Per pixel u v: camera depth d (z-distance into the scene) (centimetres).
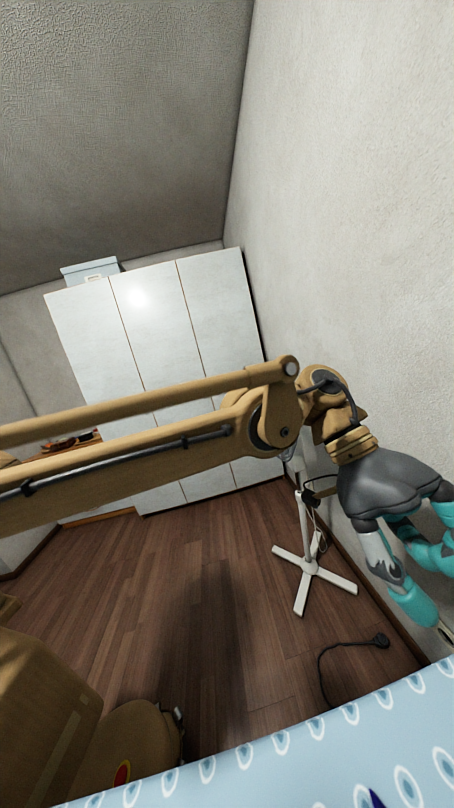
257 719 52.7
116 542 139.8
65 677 27.7
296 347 91.7
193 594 93.6
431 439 39.2
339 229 47.5
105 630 84.7
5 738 20.3
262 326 130.7
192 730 53.1
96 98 61.1
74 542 148.2
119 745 41.7
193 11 48.9
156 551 124.9
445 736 12.8
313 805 11.7
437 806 10.7
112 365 125.4
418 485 15.0
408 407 42.9
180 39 53.3
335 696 53.3
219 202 123.7
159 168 91.5
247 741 49.3
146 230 132.0
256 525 127.9
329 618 71.8
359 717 14.6
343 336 58.4
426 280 32.5
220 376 13.0
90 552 134.8
